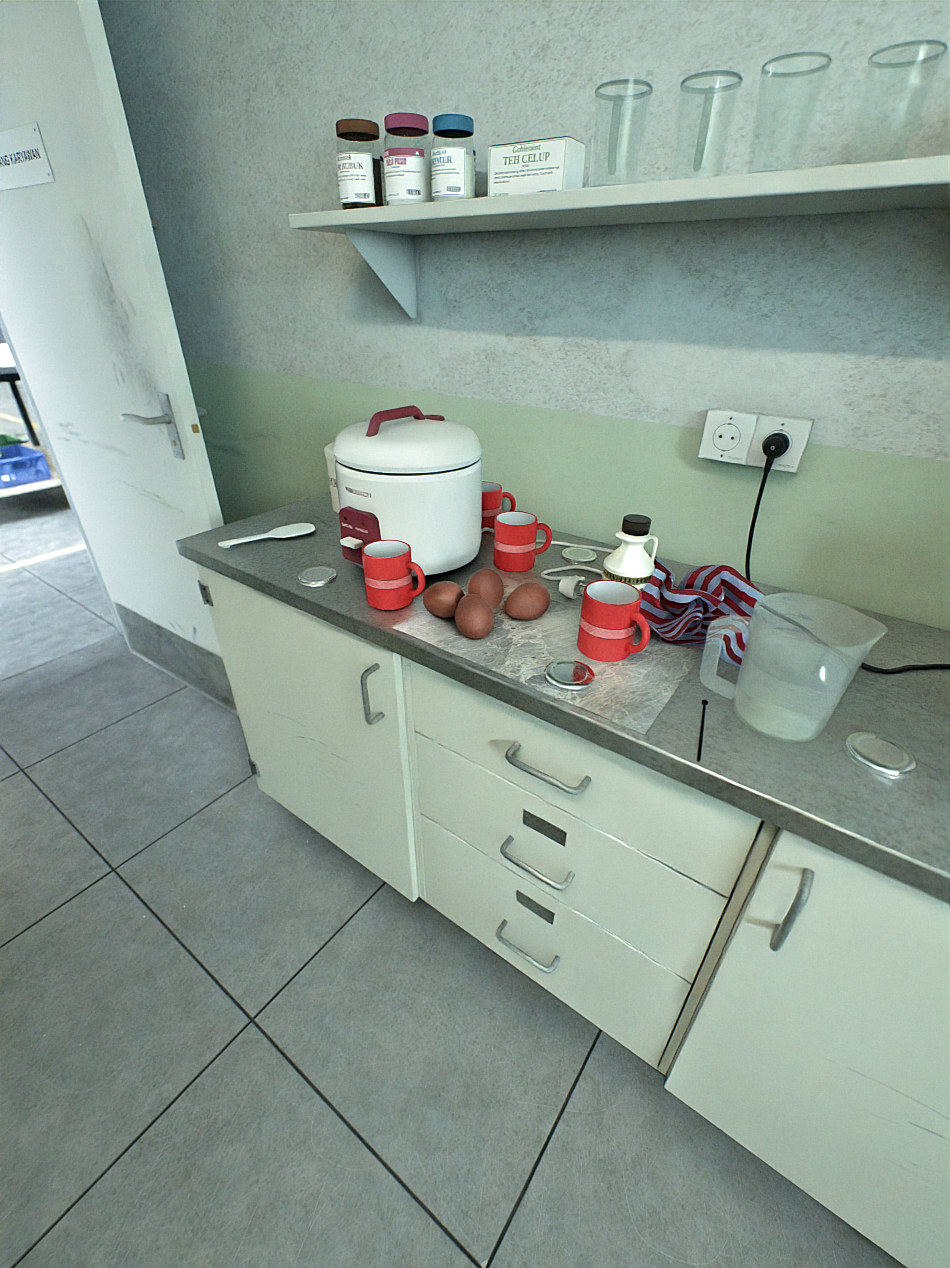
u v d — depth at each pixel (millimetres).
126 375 1430
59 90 1117
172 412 1384
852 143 727
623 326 985
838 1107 759
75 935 1313
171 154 1452
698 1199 942
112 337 1391
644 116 842
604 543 1181
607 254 951
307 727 1230
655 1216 924
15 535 3402
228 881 1436
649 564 858
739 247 842
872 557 911
